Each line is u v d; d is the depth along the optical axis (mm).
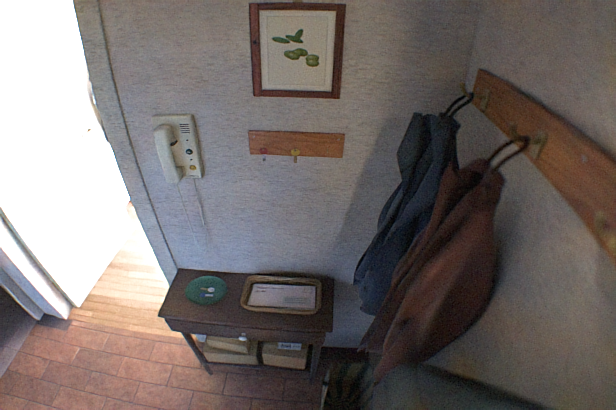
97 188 2165
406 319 659
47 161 1659
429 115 678
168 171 911
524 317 459
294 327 1132
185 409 1498
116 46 738
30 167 1545
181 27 704
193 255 1292
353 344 1744
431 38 682
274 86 795
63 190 1827
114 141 933
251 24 683
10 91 1304
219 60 762
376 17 663
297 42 713
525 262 484
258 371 1714
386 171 954
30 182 1547
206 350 1482
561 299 378
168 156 873
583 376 301
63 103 1703
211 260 1304
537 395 372
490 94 583
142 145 951
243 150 942
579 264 354
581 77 345
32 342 1734
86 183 2041
